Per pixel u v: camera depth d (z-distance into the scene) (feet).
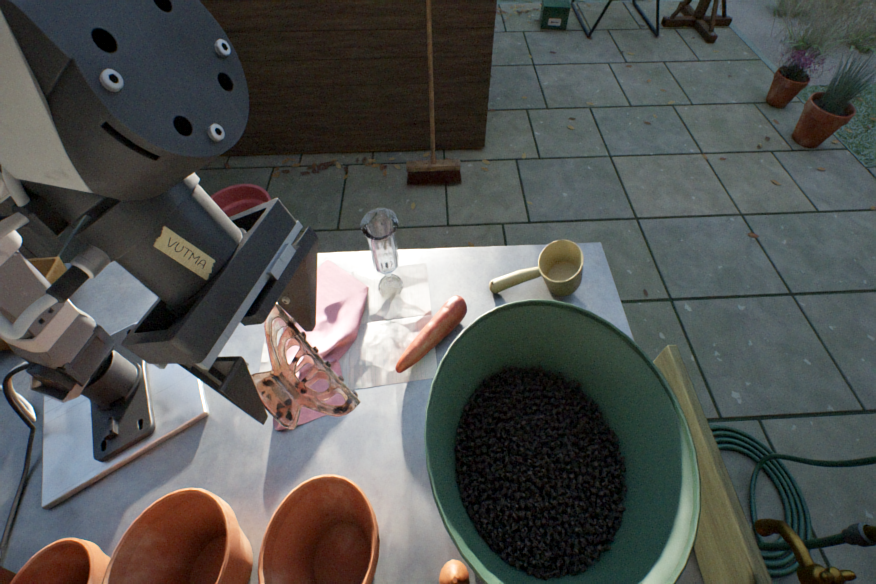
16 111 0.418
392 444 1.802
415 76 6.485
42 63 0.384
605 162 7.406
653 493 1.449
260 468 1.742
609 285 2.303
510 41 10.067
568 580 1.402
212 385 0.847
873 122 8.139
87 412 1.839
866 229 6.485
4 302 1.173
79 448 1.750
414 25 5.916
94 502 1.665
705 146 7.692
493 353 1.777
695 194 6.930
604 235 6.381
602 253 2.437
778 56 9.513
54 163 0.469
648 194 6.924
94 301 2.224
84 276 0.600
